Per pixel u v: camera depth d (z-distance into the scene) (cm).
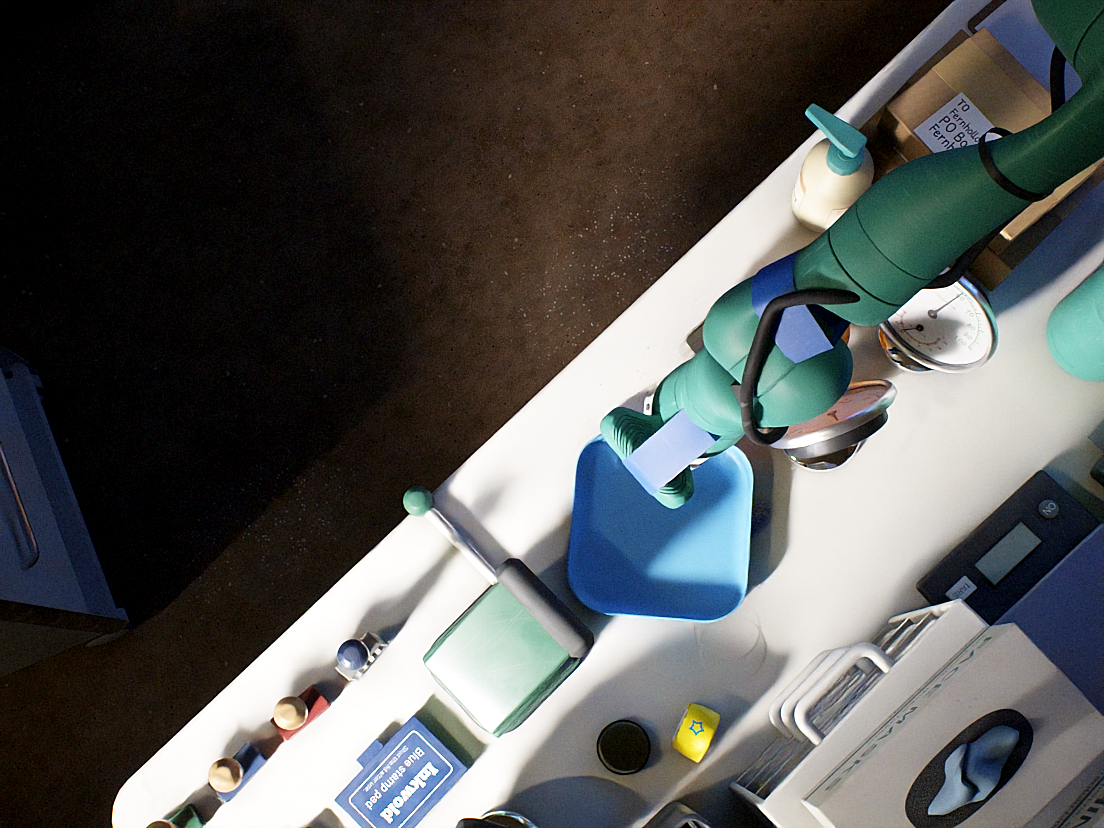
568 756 139.6
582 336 223.6
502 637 134.1
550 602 132.7
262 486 221.0
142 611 218.1
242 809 139.8
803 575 142.0
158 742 214.3
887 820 103.1
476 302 225.3
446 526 143.0
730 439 111.6
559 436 145.6
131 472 222.3
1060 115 81.8
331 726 141.0
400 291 226.1
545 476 144.9
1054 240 147.4
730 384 106.0
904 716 107.1
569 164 229.0
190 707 215.1
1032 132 83.6
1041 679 104.5
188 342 225.9
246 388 224.1
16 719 215.8
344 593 143.4
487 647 134.4
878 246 91.0
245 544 219.4
